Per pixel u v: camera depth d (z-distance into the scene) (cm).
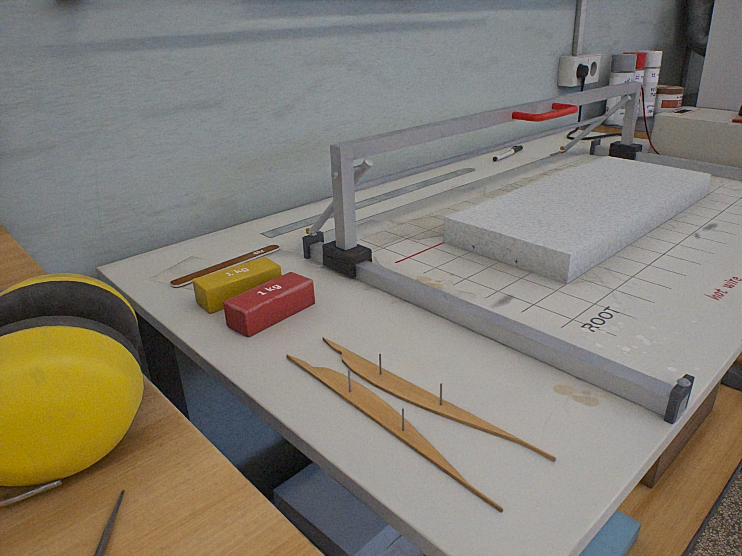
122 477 28.7
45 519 26.2
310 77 96.3
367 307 65.6
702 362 53.3
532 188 92.6
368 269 70.3
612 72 155.6
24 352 25.2
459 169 120.0
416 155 120.5
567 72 147.2
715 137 114.6
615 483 40.1
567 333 59.0
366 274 70.7
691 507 108.9
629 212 80.8
